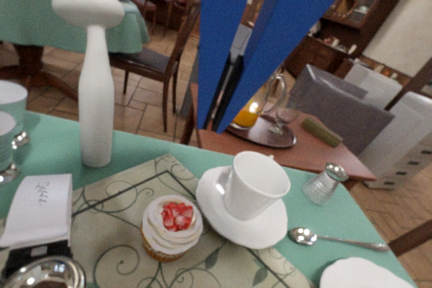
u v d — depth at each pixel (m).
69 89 1.433
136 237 0.238
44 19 0.876
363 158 2.161
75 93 1.460
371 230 0.395
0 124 0.230
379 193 2.127
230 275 0.242
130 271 0.211
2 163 0.225
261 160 0.310
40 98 1.492
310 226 0.348
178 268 0.229
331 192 0.387
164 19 4.459
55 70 1.829
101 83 0.225
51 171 0.266
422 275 1.442
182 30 1.249
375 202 1.966
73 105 1.555
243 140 0.585
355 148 1.816
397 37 3.401
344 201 0.438
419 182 2.722
